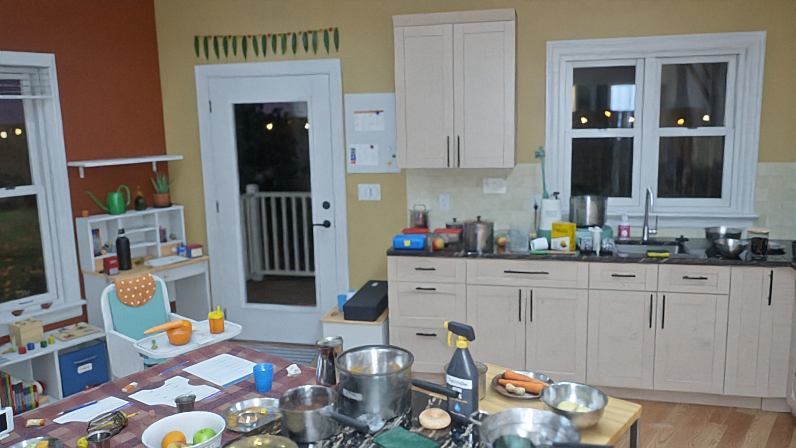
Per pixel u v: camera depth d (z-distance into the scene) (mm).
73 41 4273
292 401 1773
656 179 4160
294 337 4918
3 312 4089
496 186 4355
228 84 4697
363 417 1725
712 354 3634
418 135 4103
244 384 2418
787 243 3878
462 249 3932
